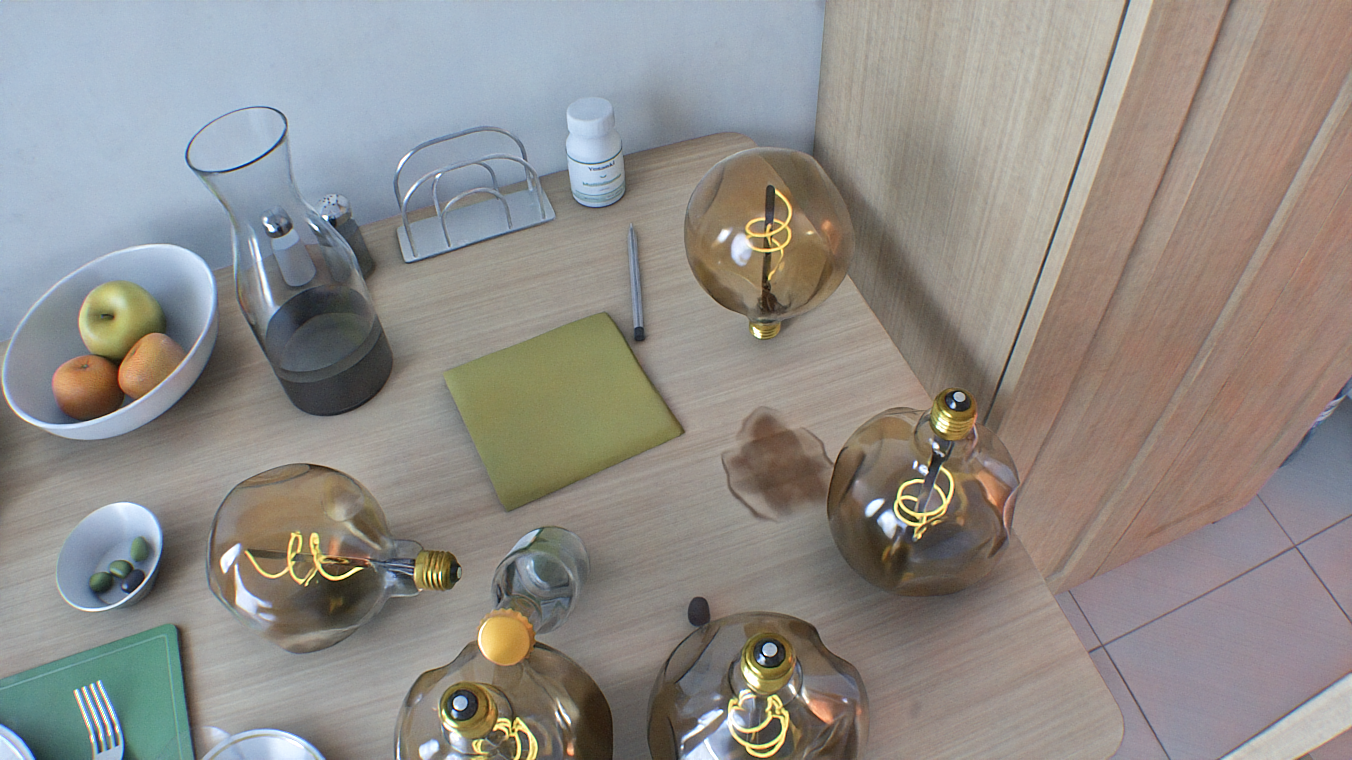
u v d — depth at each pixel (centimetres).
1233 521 146.4
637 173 91.3
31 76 66.1
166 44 69.1
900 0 74.5
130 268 77.4
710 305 79.7
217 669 60.0
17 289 80.2
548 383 73.5
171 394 67.8
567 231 86.3
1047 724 55.7
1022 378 75.8
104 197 77.2
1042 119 61.6
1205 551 143.3
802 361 75.4
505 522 67.0
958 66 69.7
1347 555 140.4
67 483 70.2
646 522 66.6
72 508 68.7
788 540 65.3
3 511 68.6
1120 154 57.4
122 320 71.2
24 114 68.1
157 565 62.2
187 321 77.2
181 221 82.6
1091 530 116.0
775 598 62.5
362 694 58.9
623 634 61.3
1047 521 105.3
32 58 65.0
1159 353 82.4
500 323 79.3
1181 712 126.5
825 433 70.9
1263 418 109.4
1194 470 115.4
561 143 92.2
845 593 62.5
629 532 66.2
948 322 84.6
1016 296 72.1
